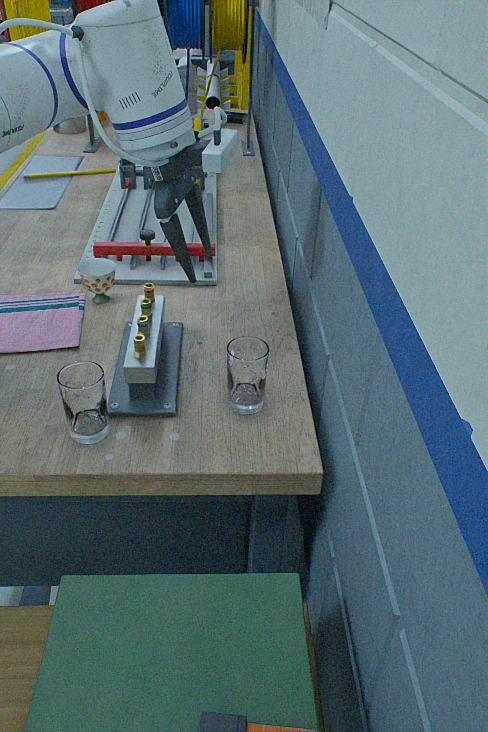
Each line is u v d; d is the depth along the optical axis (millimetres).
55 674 571
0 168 4345
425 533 459
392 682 542
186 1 1541
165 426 833
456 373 402
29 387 893
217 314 1077
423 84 472
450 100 422
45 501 846
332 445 817
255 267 1231
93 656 585
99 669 575
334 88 815
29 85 641
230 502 931
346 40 743
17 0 4732
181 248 802
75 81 697
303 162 1095
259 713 548
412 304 491
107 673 573
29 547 983
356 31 700
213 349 988
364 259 647
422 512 466
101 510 933
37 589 1413
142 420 841
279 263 1249
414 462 485
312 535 978
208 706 551
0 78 605
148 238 1172
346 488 731
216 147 735
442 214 428
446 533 418
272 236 1357
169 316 1067
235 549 1005
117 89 692
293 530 1208
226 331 1033
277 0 1563
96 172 1653
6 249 1263
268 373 939
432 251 447
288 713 549
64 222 1385
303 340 1084
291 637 607
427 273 457
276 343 1008
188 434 821
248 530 1569
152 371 824
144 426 831
